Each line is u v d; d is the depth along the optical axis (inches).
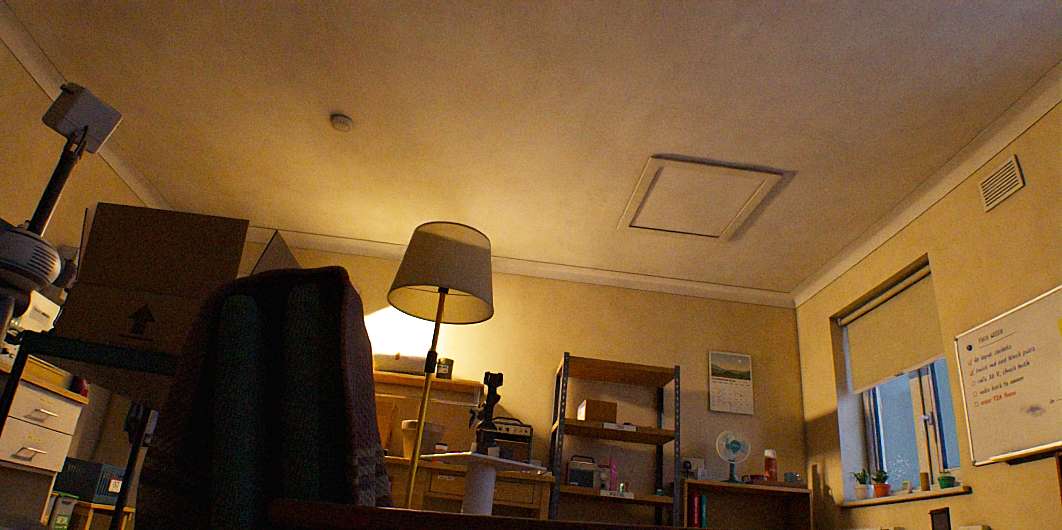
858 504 125.86
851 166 113.95
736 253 151.59
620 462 150.57
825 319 154.34
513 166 126.78
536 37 93.66
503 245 161.36
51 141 116.17
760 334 167.39
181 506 31.64
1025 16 76.48
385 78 105.91
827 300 154.54
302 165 135.13
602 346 162.86
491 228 153.21
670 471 150.43
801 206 128.79
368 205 149.00
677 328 166.48
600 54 95.49
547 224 148.19
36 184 113.59
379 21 93.78
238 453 28.53
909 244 123.09
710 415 157.00
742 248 148.86
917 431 122.08
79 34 100.83
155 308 43.05
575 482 136.45
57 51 105.32
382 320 161.72
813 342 158.98
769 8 83.32
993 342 95.49
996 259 97.62
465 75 103.17
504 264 169.83
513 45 95.71
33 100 109.19
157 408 56.44
